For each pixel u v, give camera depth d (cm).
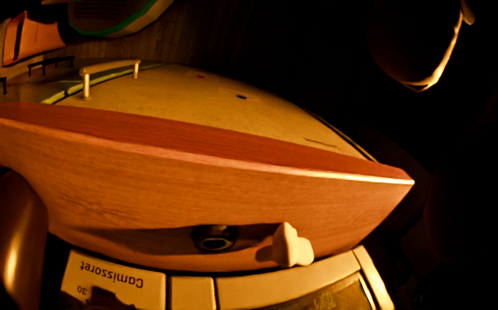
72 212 8.0
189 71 52.6
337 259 18.0
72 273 7.1
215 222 10.1
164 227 9.8
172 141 7.5
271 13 68.8
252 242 12.7
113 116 7.8
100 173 6.7
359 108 111.1
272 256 9.5
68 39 47.8
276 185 8.9
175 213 9.1
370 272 15.8
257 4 65.2
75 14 29.2
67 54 53.1
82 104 12.4
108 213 8.4
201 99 23.8
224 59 81.0
